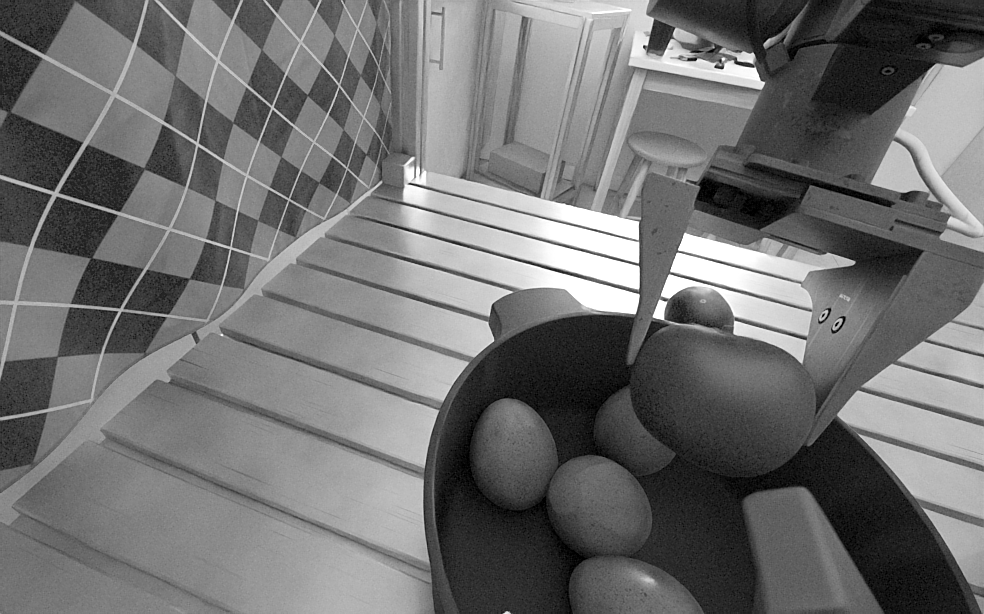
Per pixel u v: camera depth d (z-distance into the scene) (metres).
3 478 0.280
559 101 2.225
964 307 0.147
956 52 0.130
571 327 0.304
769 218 0.207
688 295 0.421
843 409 0.411
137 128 0.295
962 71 1.711
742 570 0.287
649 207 0.180
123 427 0.324
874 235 0.155
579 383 0.346
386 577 0.269
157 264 0.345
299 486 0.305
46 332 0.290
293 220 0.507
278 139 0.444
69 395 0.313
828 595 0.061
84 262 0.303
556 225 0.616
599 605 0.223
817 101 0.181
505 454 0.263
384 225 0.569
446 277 0.500
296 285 0.463
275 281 0.464
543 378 0.331
